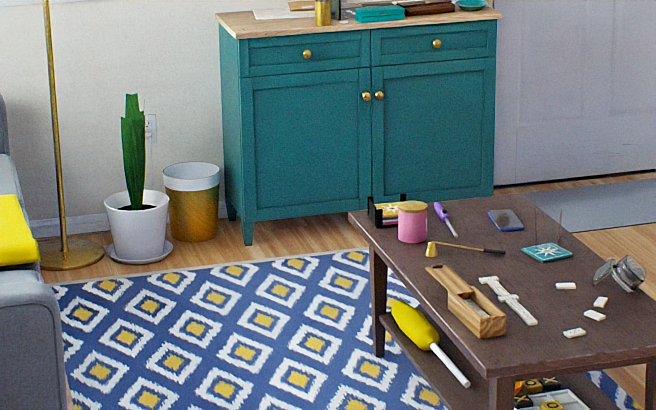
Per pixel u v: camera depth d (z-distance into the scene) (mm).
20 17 5156
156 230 5140
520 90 5765
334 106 5204
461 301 3540
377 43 5165
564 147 5885
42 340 3338
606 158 5951
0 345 3307
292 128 5187
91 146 5368
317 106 5187
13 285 3376
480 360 3347
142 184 5145
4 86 5216
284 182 5243
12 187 4660
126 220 5092
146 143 5413
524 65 5734
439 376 3953
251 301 4811
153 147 5431
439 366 4011
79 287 4950
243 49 5042
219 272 5056
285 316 4692
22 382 3347
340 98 5200
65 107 5297
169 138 5437
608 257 5138
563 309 3612
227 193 5500
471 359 3389
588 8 5726
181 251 5265
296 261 5140
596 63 5807
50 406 3395
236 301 4813
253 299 4827
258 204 5242
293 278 4993
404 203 4076
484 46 5285
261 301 4810
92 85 5299
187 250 5273
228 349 4465
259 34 5028
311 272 5041
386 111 5262
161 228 5160
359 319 4659
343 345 4477
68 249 5222
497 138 5793
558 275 3820
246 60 5057
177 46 5337
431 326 4107
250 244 5303
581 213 5554
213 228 5373
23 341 3322
